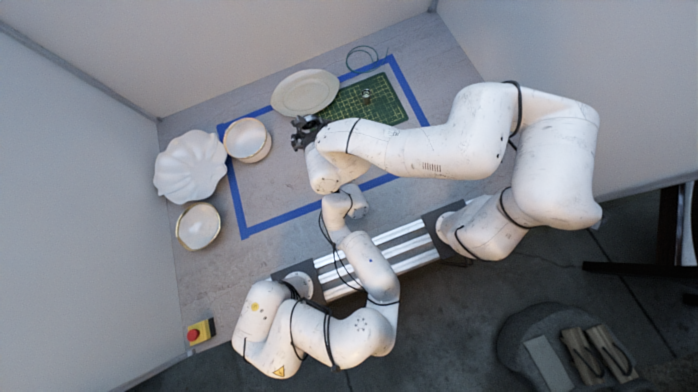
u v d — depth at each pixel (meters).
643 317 1.332
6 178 0.602
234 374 1.509
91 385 0.607
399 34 1.168
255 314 0.558
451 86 1.053
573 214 0.279
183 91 1.115
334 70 1.158
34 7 0.706
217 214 0.950
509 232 0.439
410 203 0.934
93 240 0.734
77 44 0.819
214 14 0.878
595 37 0.606
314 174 0.505
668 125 0.540
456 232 0.531
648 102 0.557
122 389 0.651
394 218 0.926
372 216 0.939
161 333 0.826
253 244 0.969
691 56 0.472
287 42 1.075
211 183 1.048
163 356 0.804
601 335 1.109
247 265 0.948
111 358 0.667
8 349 0.506
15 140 0.647
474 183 0.925
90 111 0.887
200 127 1.164
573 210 0.278
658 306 1.337
